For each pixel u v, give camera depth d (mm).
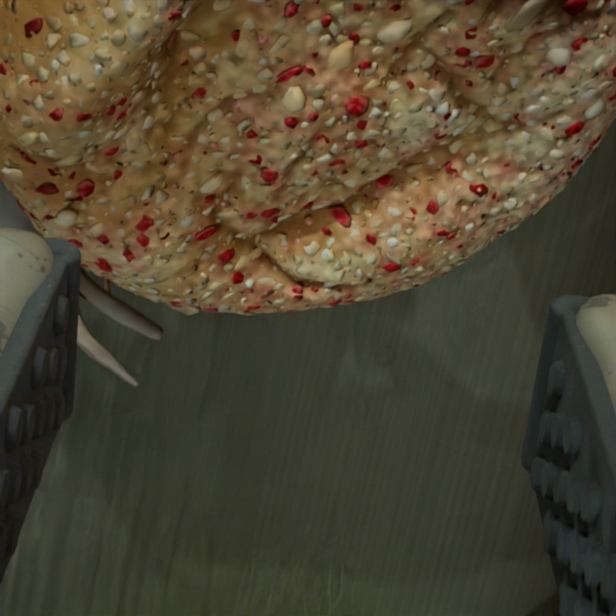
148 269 195
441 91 186
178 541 262
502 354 276
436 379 272
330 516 273
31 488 121
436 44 180
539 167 199
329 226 202
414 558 284
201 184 190
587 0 179
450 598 291
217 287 202
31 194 186
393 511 278
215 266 200
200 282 201
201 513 262
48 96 171
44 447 126
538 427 133
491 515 288
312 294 207
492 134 194
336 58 179
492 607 296
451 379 274
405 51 182
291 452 265
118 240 191
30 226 203
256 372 257
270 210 196
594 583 107
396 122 188
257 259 203
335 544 275
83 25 166
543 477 126
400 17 177
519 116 192
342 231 201
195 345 251
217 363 253
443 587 289
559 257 274
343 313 260
